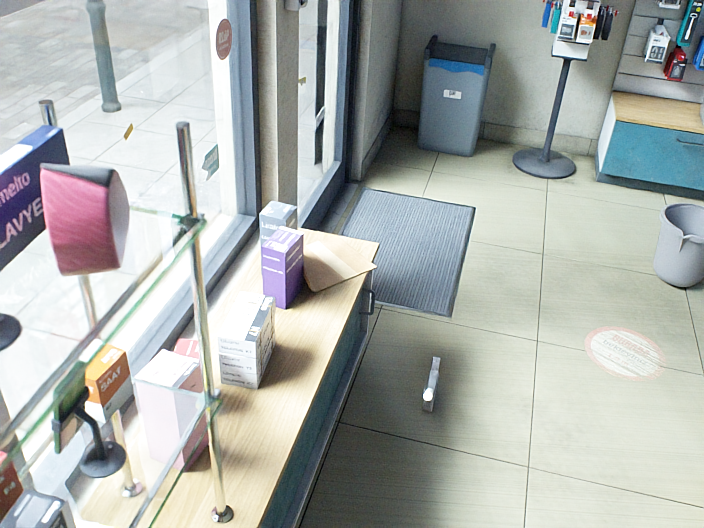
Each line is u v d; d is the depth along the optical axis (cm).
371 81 326.5
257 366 159.6
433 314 262.8
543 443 213.8
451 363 241.4
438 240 305.4
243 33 186.0
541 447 212.4
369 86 324.2
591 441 215.4
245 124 201.7
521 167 364.9
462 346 249.0
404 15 369.2
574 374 239.9
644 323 265.3
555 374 239.5
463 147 372.5
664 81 351.2
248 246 214.6
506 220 323.1
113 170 80.7
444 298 271.3
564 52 329.9
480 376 236.8
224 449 147.6
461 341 251.2
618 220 328.7
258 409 157.4
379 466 203.4
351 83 314.6
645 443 215.7
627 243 312.2
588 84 364.2
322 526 186.0
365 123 331.8
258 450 147.9
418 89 390.4
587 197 345.9
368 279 223.5
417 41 375.2
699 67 329.7
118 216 81.3
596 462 208.6
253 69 192.5
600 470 206.2
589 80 362.9
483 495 196.9
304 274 191.4
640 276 291.2
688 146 331.1
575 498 197.5
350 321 213.5
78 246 76.9
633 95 356.3
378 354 243.2
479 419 220.7
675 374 242.5
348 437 211.8
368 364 238.8
